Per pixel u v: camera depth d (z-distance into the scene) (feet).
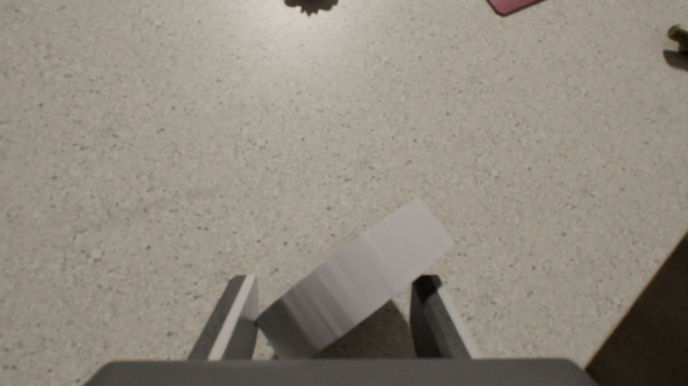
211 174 0.653
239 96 0.706
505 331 0.645
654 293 3.507
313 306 0.401
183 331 0.573
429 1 0.845
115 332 0.559
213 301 0.592
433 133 0.743
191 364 0.273
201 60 0.717
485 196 0.718
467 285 0.660
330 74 0.749
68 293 0.566
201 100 0.692
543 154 0.766
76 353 0.544
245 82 0.716
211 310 0.588
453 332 0.370
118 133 0.651
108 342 0.554
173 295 0.586
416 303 0.457
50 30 0.690
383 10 0.818
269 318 0.432
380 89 0.756
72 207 0.603
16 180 0.603
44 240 0.583
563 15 0.894
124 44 0.703
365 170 0.698
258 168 0.669
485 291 0.661
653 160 0.803
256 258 0.621
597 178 0.767
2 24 0.680
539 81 0.822
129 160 0.639
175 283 0.592
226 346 0.349
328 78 0.746
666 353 3.345
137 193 0.625
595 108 0.822
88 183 0.618
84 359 0.543
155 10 0.735
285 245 0.635
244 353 0.419
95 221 0.602
